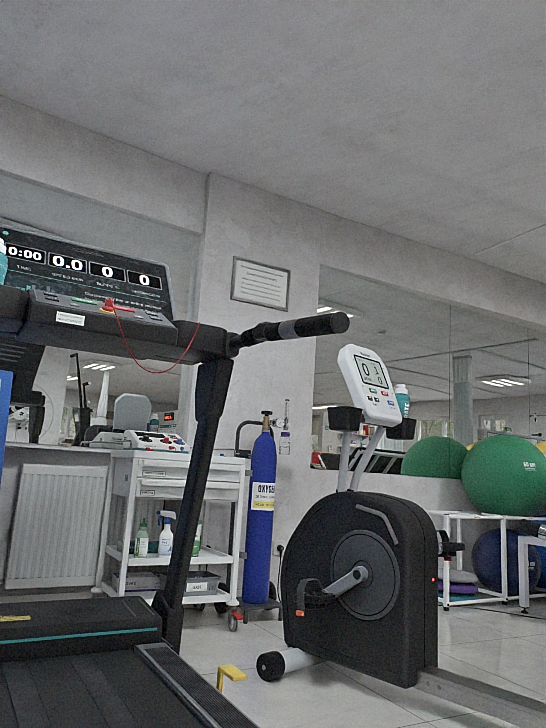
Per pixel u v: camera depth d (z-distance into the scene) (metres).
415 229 4.049
